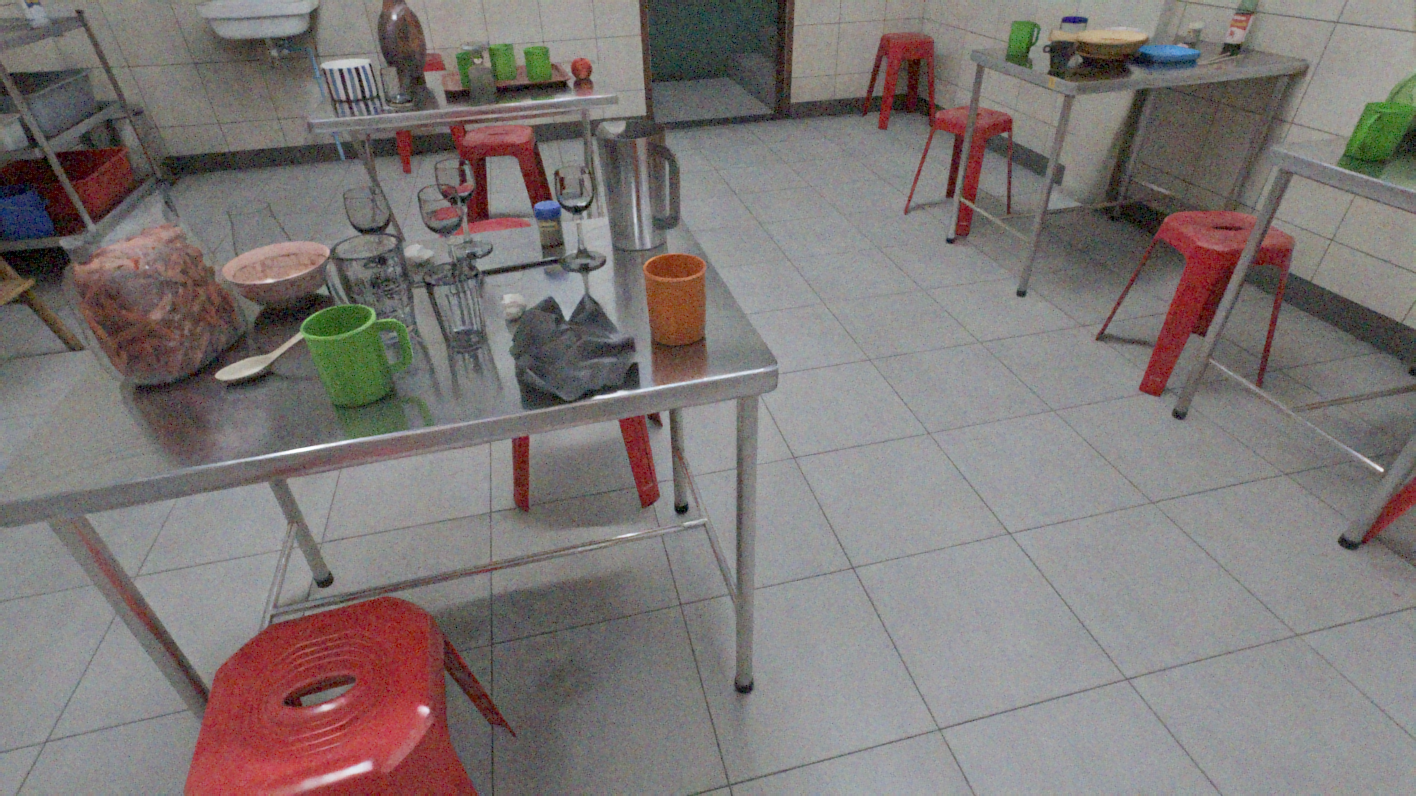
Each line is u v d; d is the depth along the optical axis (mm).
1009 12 3813
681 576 1633
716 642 1488
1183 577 1600
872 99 4840
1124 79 2263
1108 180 3253
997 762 1272
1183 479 1860
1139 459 1927
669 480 1900
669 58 5681
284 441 838
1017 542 1696
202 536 1761
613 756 1295
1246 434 2004
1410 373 2222
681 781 1256
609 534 1743
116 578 890
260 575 1656
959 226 3145
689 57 5713
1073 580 1599
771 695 1388
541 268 1206
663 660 1456
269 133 4088
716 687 1404
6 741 1347
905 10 4571
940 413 2111
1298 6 2431
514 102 2163
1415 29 2141
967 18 4172
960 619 1521
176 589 1628
